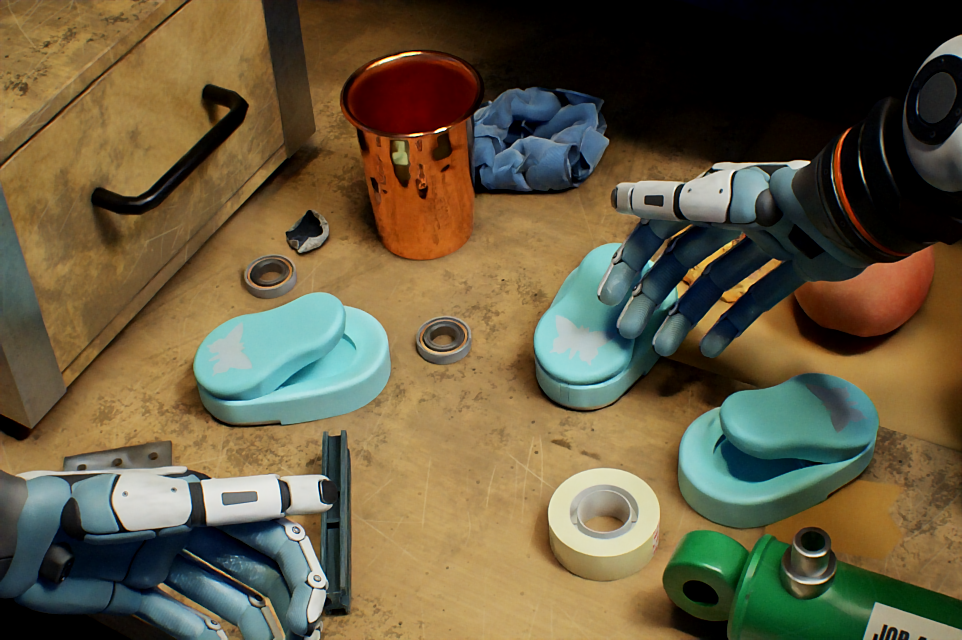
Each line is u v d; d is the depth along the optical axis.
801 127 1.020
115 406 0.880
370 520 0.811
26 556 0.629
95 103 0.813
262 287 0.933
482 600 0.771
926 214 0.656
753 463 0.808
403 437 0.851
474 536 0.800
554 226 0.965
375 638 0.759
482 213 0.978
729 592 0.709
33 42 0.818
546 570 0.782
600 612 0.761
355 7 1.154
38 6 0.844
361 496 0.823
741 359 0.875
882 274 0.825
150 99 0.854
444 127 0.876
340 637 0.760
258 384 0.843
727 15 1.081
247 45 0.920
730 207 0.734
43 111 0.778
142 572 0.671
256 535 0.667
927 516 0.788
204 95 0.895
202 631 0.687
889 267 0.825
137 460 0.844
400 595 0.776
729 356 0.878
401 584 0.781
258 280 0.937
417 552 0.795
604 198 0.981
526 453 0.837
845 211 0.676
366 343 0.879
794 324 0.892
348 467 0.826
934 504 0.793
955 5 0.990
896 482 0.805
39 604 0.651
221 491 0.645
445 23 1.131
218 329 0.875
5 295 0.792
